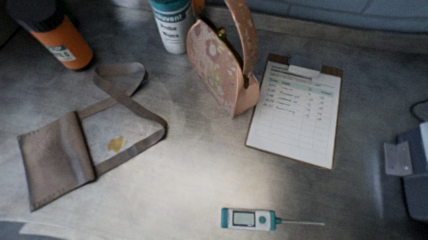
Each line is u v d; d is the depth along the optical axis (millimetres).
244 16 418
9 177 604
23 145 626
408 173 567
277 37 782
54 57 757
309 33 764
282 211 563
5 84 716
